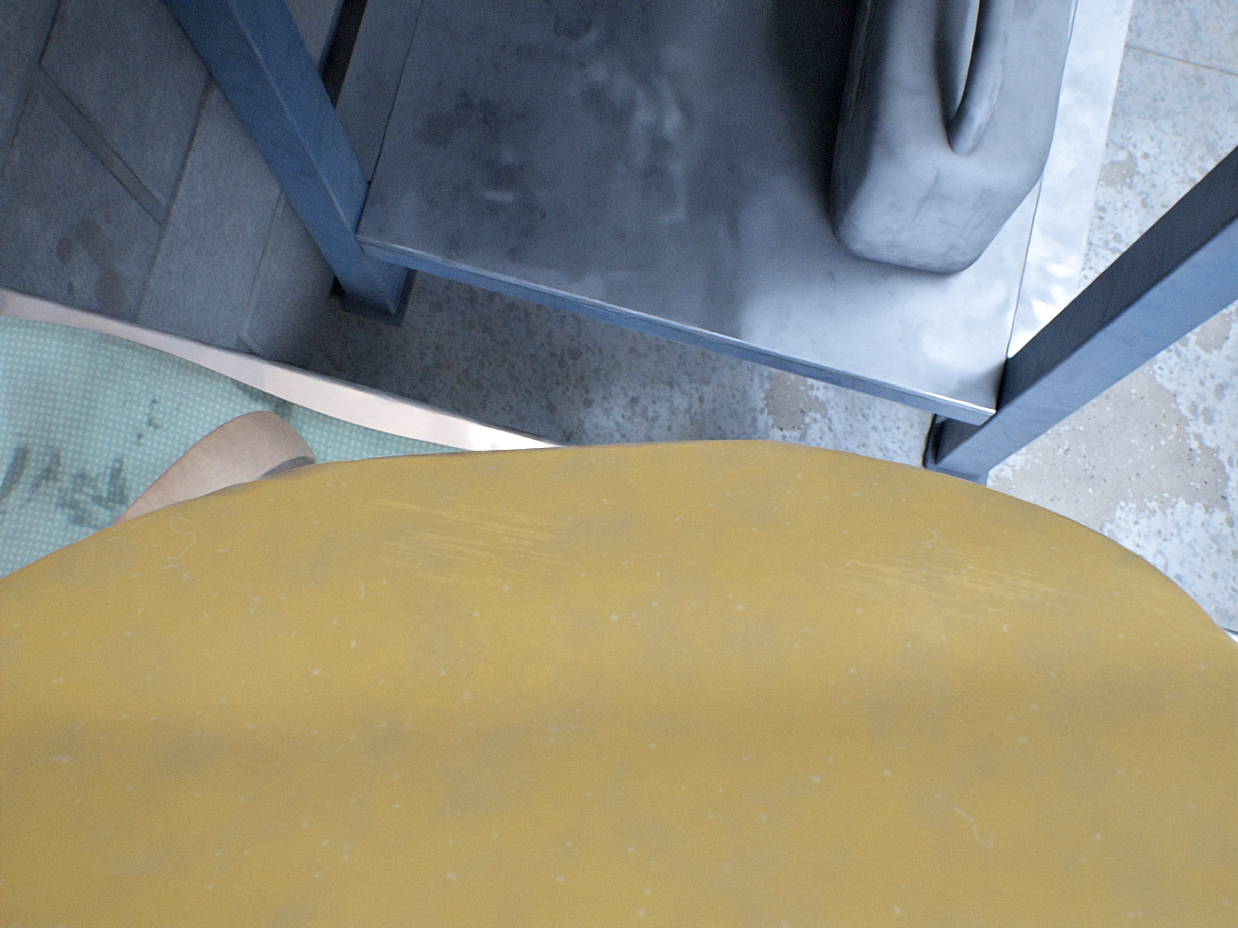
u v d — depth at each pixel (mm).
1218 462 1275
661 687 74
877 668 75
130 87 790
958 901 61
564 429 1276
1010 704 72
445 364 1286
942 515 83
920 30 905
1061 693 72
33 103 693
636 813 65
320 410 409
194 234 934
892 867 62
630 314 1074
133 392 408
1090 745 68
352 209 1056
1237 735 68
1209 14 1352
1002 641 76
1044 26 906
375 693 75
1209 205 690
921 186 916
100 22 738
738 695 73
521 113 1096
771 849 63
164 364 409
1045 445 1277
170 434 406
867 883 62
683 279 1073
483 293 1299
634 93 1099
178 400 407
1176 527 1264
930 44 903
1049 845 63
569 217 1081
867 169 933
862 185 956
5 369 409
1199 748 68
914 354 1064
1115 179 1322
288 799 67
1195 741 68
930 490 86
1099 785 66
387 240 1077
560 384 1284
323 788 68
